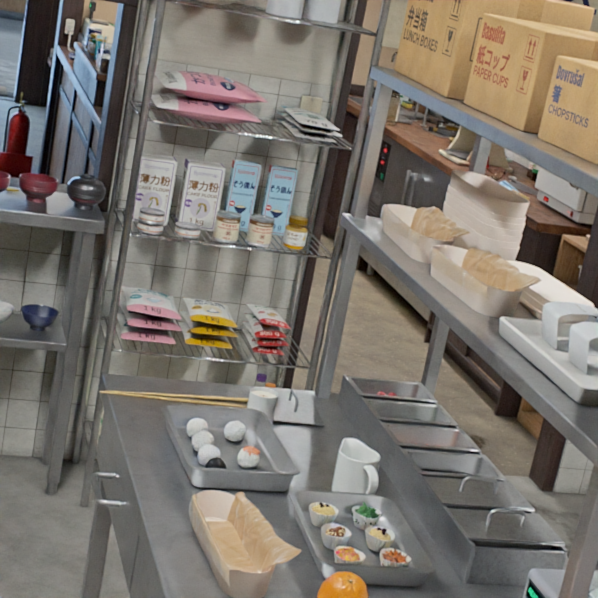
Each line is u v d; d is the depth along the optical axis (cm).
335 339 281.9
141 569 216.2
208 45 402.9
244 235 424.2
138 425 252.7
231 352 435.9
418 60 251.6
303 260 428.3
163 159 392.4
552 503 472.8
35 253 410.0
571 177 181.1
